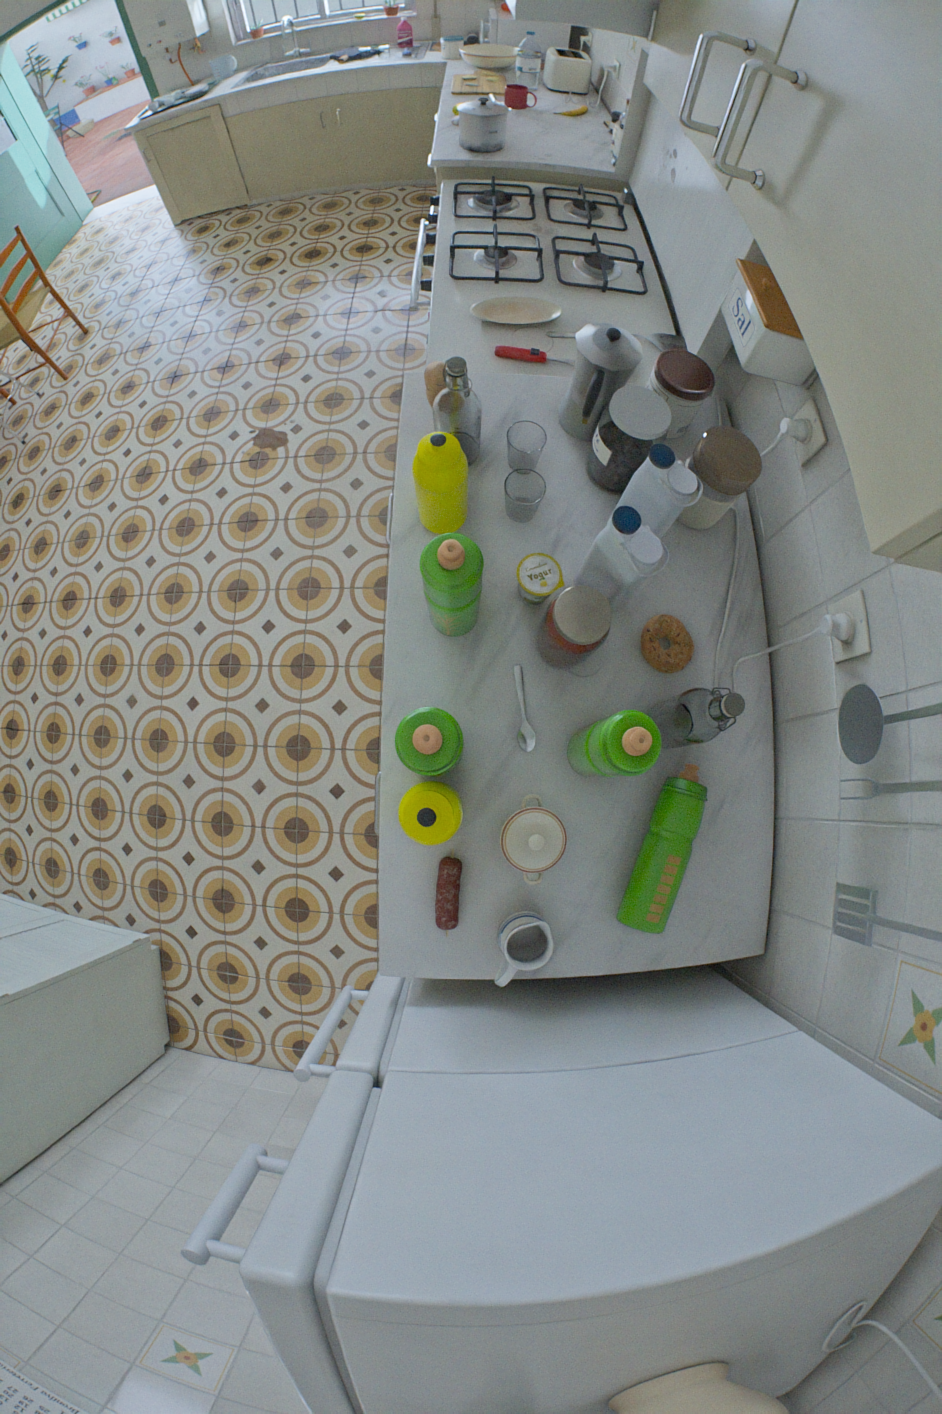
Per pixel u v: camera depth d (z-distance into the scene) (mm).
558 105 1157
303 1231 250
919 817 461
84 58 1737
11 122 948
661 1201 282
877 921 466
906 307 136
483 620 840
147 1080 1242
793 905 710
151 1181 768
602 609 687
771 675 840
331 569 1776
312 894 1617
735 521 869
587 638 681
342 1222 278
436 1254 239
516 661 830
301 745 1688
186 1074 1350
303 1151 363
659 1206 276
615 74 965
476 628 838
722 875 779
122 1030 1236
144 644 1740
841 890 550
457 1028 682
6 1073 700
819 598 689
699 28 154
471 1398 152
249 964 1576
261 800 1661
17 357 2015
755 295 540
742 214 242
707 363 839
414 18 1190
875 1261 165
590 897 776
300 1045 1532
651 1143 373
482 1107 469
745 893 773
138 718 1700
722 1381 117
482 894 778
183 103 1281
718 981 792
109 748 1683
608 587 743
